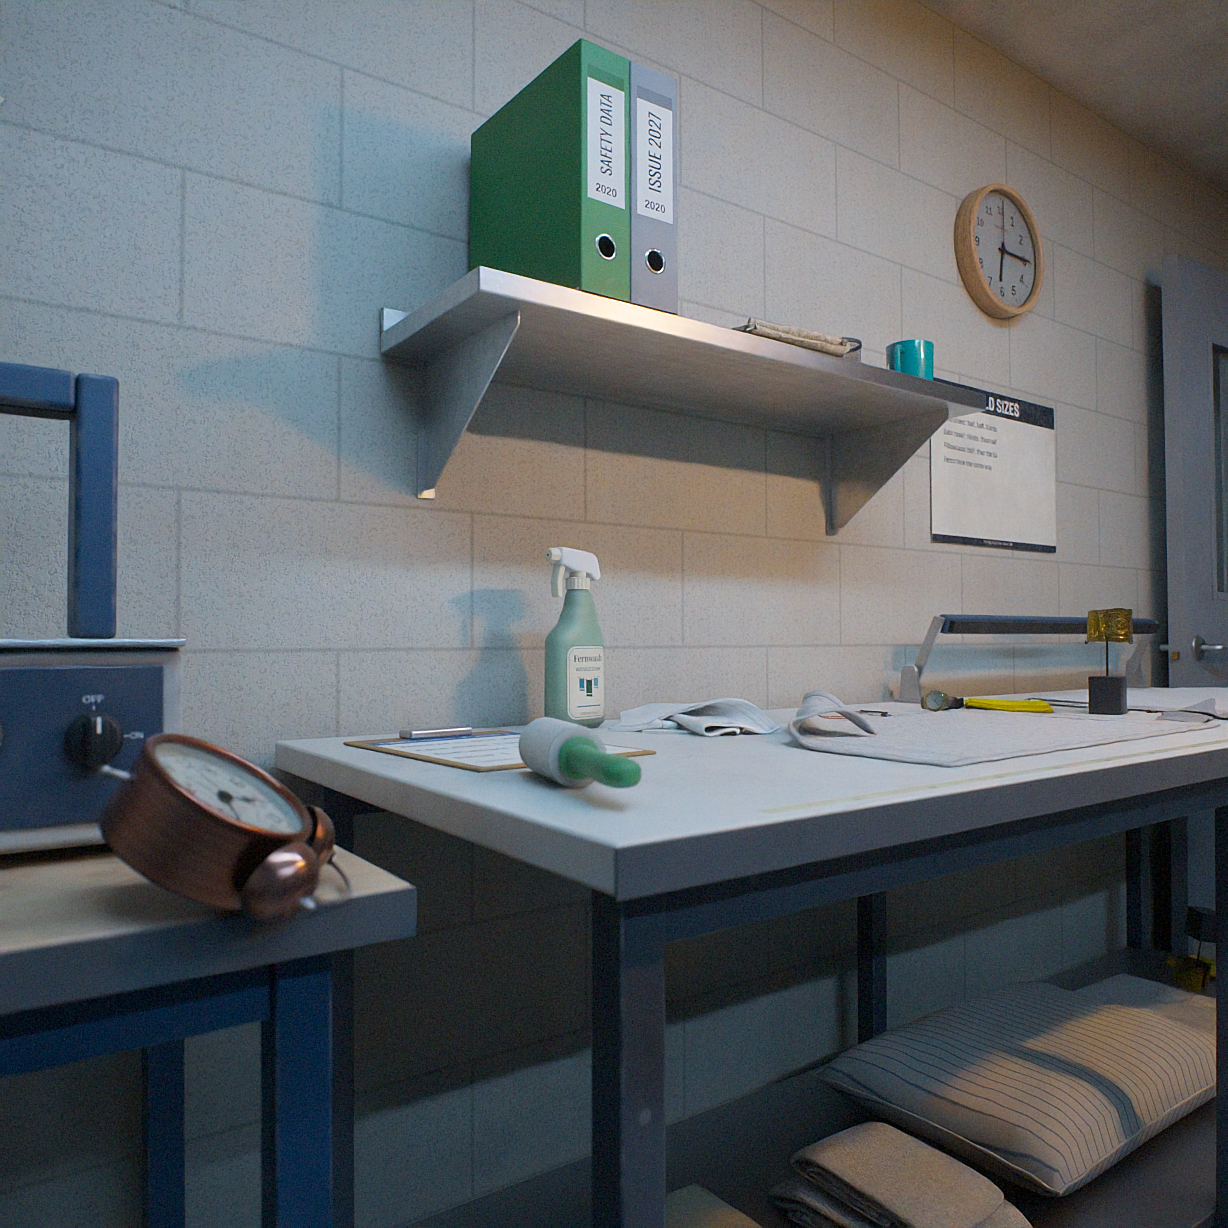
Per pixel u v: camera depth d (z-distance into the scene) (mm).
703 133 1692
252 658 1222
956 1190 1196
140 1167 1132
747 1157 1429
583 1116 1504
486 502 1424
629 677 1573
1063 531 2371
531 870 1457
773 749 1101
